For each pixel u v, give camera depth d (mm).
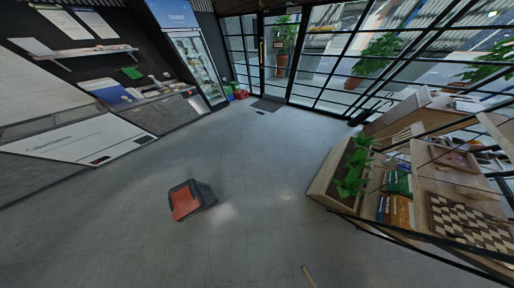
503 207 1204
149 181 1570
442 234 482
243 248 1051
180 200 969
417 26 2383
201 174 1618
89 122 1388
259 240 1087
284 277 919
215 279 925
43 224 1248
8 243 1140
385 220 733
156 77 2042
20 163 1210
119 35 1512
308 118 2523
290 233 1115
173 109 2022
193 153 1908
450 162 731
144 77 1928
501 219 510
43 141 1227
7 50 1108
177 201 964
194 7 1857
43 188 1553
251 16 2711
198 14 1955
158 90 1956
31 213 1332
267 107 2940
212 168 1683
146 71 1903
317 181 1304
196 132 2311
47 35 1197
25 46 1154
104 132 1540
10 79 1193
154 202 1370
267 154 1835
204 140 2130
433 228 497
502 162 1580
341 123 2349
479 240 465
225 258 1009
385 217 745
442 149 807
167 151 1963
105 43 1472
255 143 2024
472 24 2083
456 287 854
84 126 1377
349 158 1111
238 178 1553
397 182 846
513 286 413
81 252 1072
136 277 948
